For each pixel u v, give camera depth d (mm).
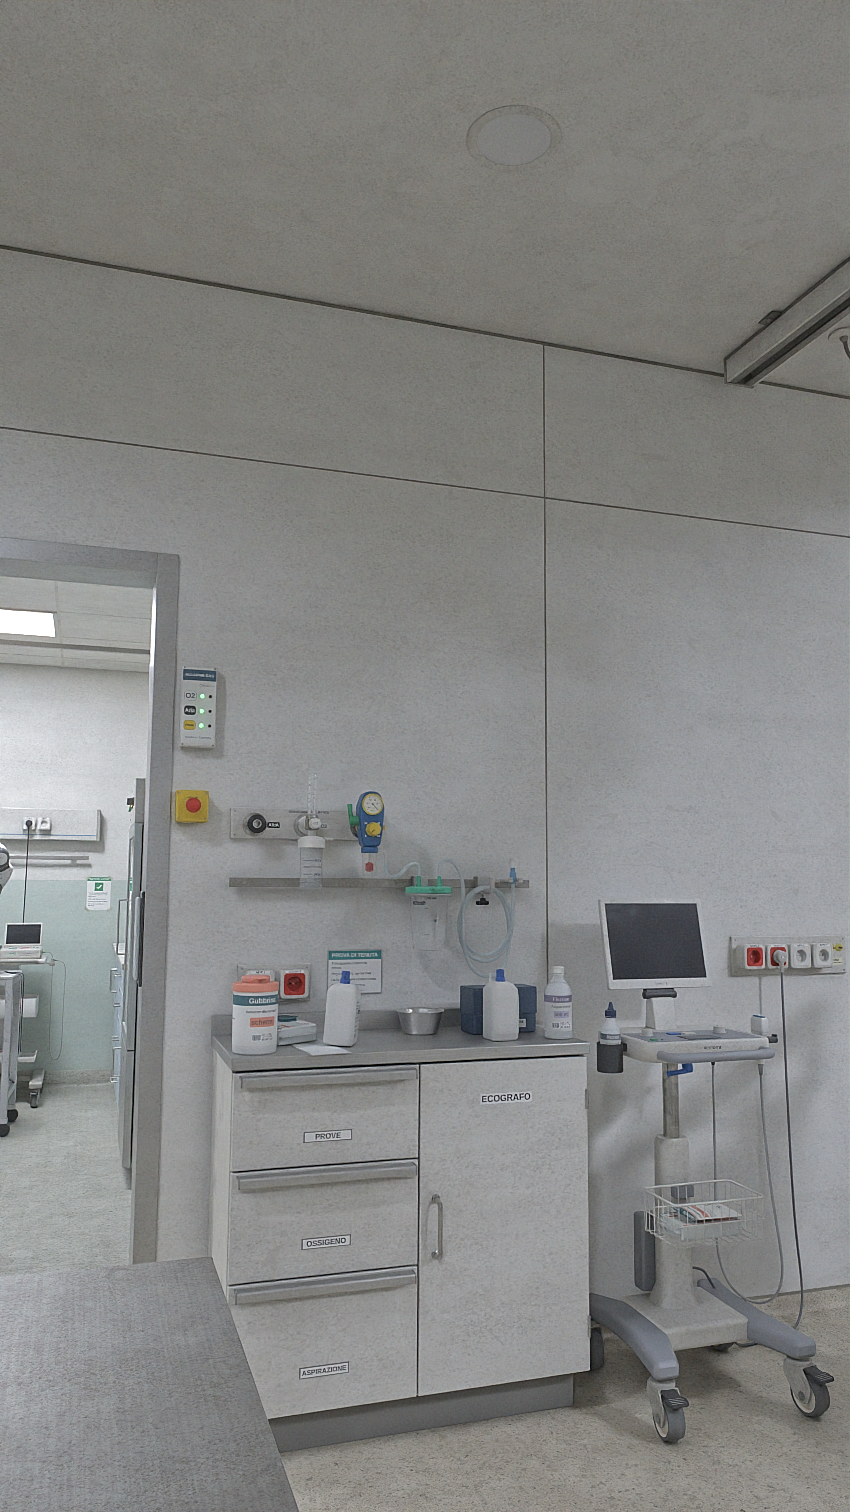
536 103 2310
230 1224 2378
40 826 6685
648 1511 2201
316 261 2904
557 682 3216
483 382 3243
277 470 3010
